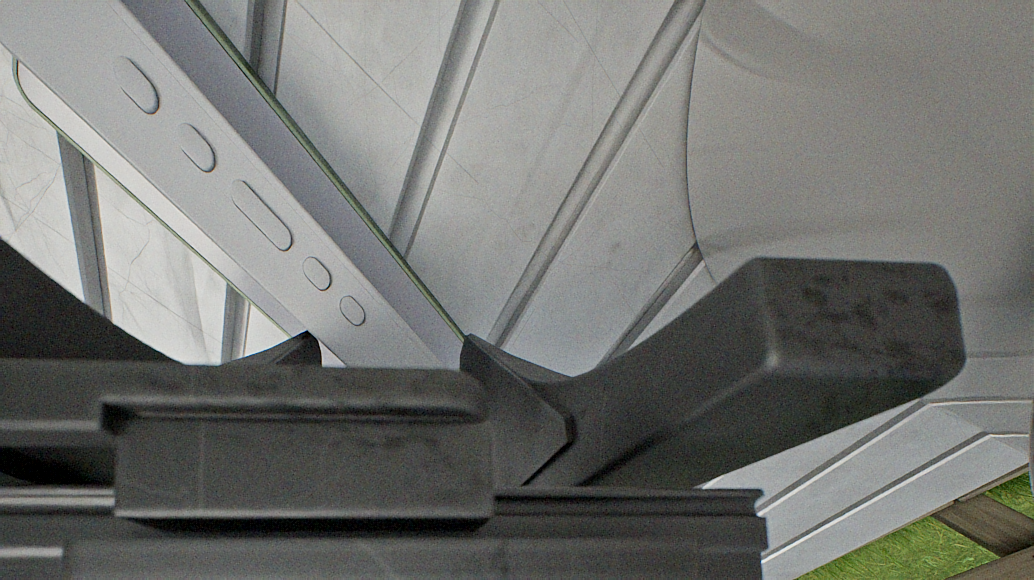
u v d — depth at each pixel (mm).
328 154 125
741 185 105
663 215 137
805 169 85
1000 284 61
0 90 115
